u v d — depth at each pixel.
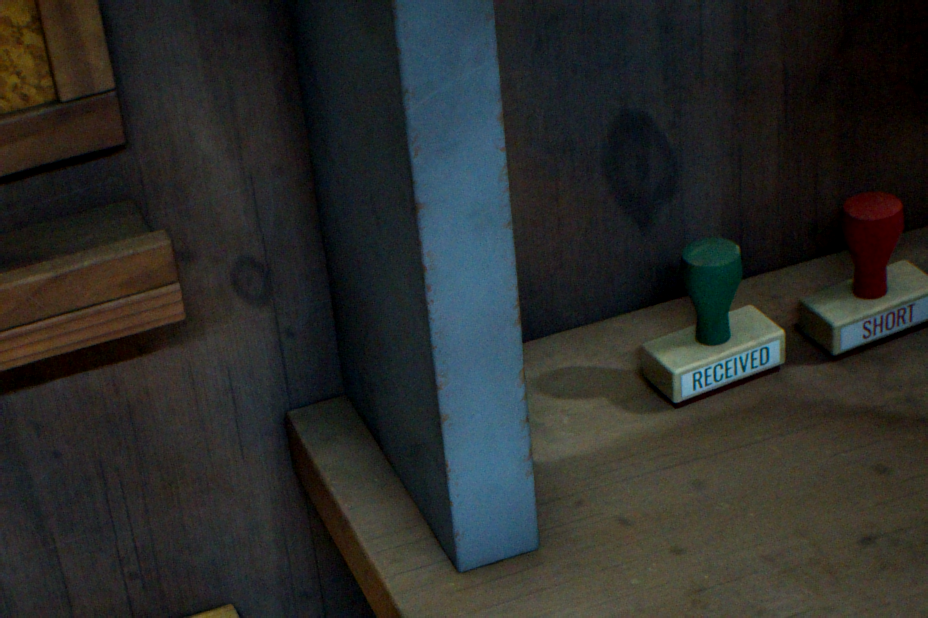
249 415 1.051
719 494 0.957
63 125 0.919
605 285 1.071
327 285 1.023
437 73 0.799
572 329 1.076
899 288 1.025
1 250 0.943
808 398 1.004
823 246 1.098
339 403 1.051
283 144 0.975
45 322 0.893
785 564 0.913
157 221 0.978
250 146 0.971
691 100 1.027
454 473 0.905
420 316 0.870
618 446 0.994
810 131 1.057
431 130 0.812
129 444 1.039
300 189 0.990
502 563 0.939
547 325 1.074
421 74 0.797
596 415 1.015
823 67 1.039
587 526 0.951
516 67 0.989
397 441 0.976
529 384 1.043
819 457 0.968
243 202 0.985
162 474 1.054
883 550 0.912
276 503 1.085
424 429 0.919
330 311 1.032
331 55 0.887
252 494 1.077
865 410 0.991
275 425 1.058
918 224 1.108
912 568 0.901
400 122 0.814
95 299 0.894
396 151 0.832
